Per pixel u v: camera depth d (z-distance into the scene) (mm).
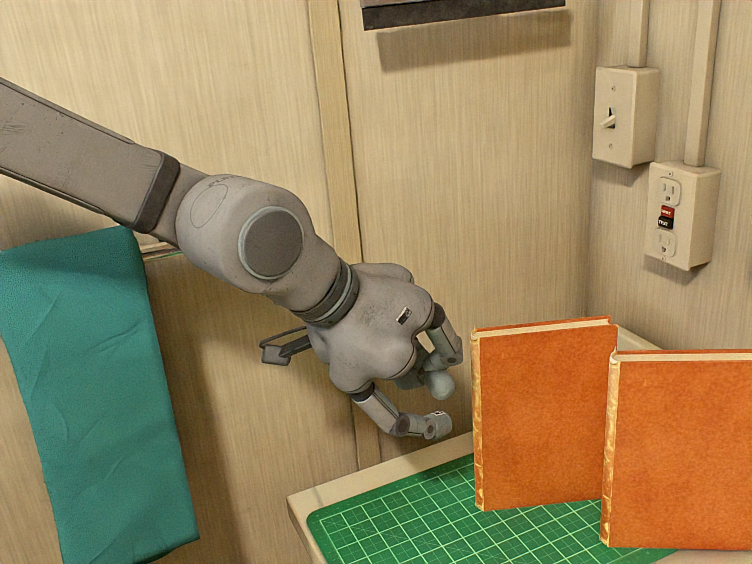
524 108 918
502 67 885
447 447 927
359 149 844
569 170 982
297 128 804
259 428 916
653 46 846
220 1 727
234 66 754
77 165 495
